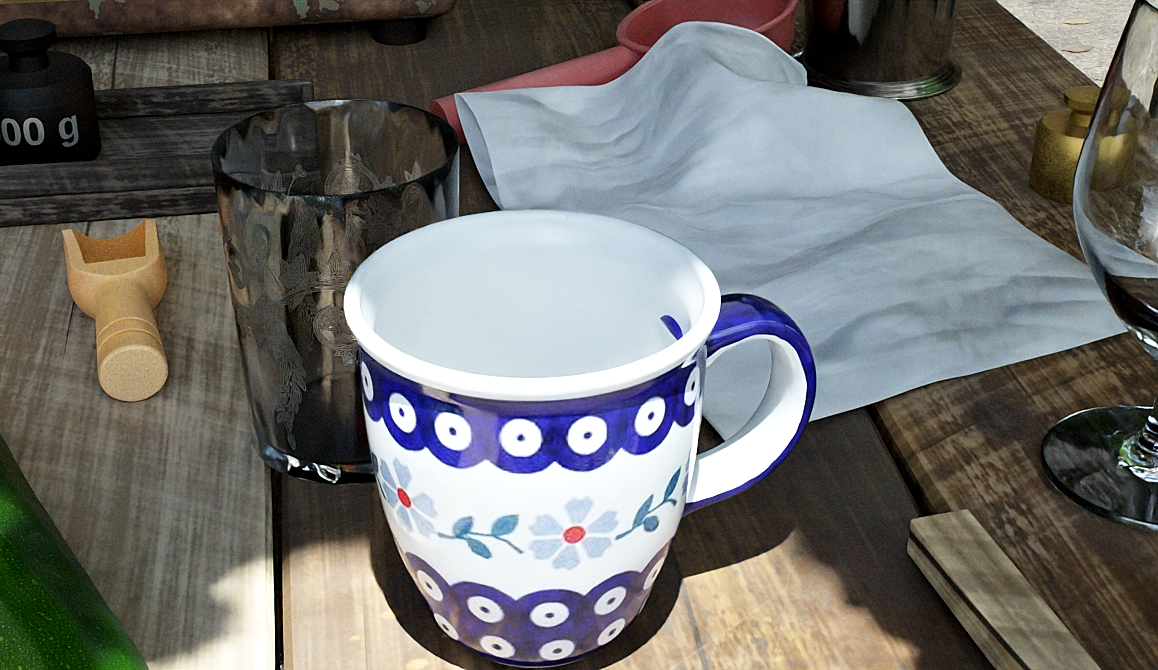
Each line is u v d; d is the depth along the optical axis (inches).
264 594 18.99
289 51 33.89
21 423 22.12
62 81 27.16
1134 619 18.43
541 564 16.35
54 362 23.46
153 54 33.85
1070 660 17.09
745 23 32.44
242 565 19.46
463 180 28.49
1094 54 124.36
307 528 20.04
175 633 18.43
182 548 19.75
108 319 22.68
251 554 19.64
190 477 21.01
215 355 23.57
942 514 19.15
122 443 21.69
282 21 33.42
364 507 20.39
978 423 21.83
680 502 17.07
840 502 20.37
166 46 34.23
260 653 18.12
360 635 18.35
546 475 15.76
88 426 22.04
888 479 20.78
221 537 19.93
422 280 17.90
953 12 31.28
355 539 19.84
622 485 16.08
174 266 25.89
